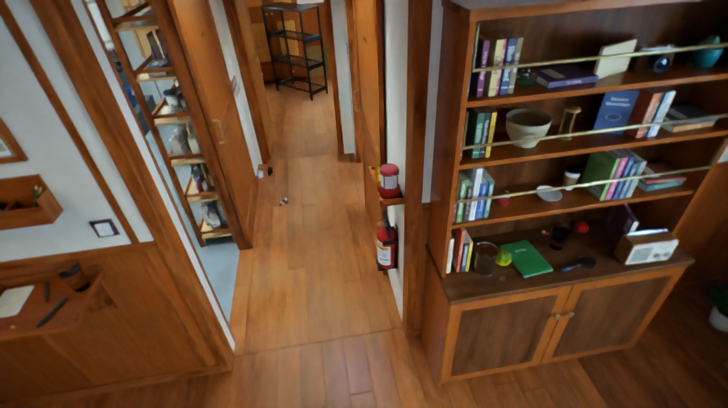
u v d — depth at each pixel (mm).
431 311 2005
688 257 1753
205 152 2551
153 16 2126
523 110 1490
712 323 2343
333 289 2722
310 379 2195
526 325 1839
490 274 1721
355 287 2727
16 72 1168
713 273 2526
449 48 1251
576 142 1472
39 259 1574
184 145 2708
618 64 1359
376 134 2258
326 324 2489
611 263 1745
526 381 2128
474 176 1456
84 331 1882
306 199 3617
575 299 1780
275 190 3762
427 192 1716
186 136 2788
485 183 1476
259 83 4199
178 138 2626
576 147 1441
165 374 2185
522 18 1314
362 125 2832
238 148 3141
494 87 1249
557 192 1671
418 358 2269
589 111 1588
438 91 1418
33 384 2057
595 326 1955
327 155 4274
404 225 1936
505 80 1242
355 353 2313
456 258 1716
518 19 1314
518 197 1684
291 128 4876
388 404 2063
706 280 2546
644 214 1949
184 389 2182
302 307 2607
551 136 1354
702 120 1493
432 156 1604
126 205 1504
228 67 3340
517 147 1462
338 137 4151
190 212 2920
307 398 2108
